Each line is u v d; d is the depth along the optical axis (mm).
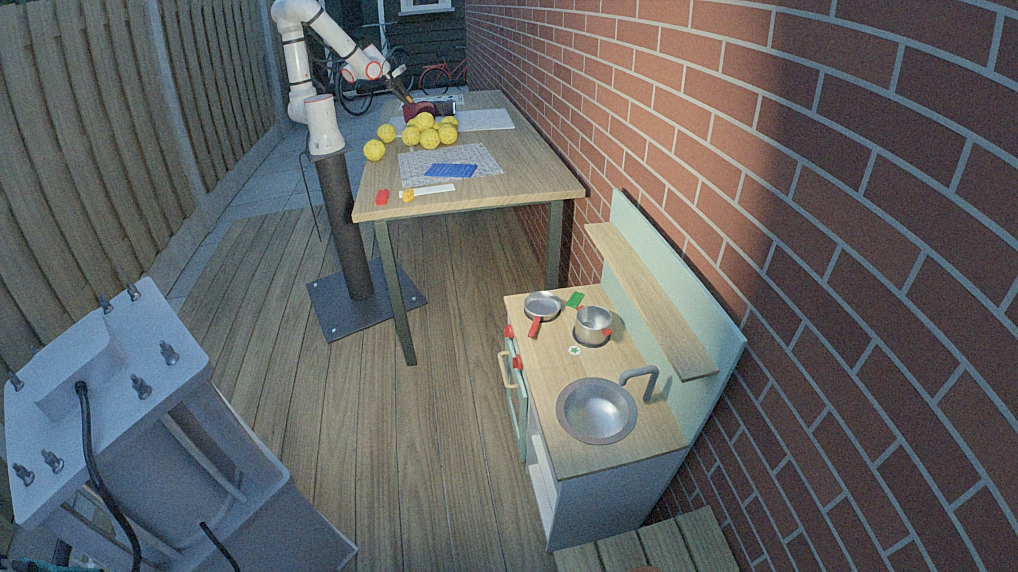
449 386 1574
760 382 617
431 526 1135
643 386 921
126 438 428
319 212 2755
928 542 267
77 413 430
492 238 2404
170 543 570
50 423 401
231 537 638
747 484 650
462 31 5405
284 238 2476
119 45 1434
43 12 827
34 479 321
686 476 880
